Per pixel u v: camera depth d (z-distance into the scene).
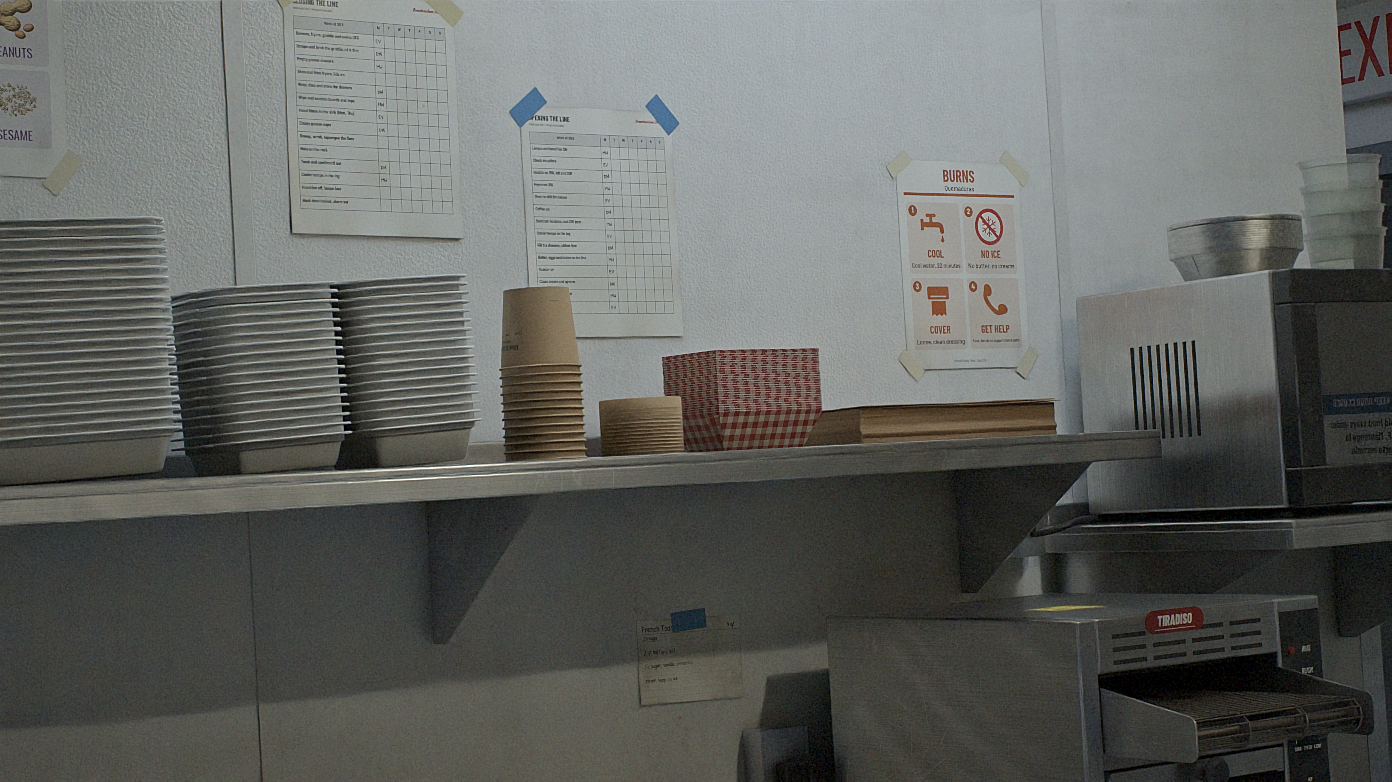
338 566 2.666
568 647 2.826
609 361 2.883
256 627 2.605
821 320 3.067
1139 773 2.573
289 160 2.663
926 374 3.159
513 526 2.563
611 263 2.893
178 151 2.592
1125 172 3.386
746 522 2.981
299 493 2.321
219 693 2.578
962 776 2.706
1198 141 3.473
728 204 2.997
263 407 2.373
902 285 3.146
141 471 2.281
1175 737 2.464
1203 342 3.057
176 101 2.594
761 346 3.011
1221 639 2.662
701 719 2.924
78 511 2.197
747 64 3.027
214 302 2.363
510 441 2.569
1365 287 3.011
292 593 2.633
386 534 2.702
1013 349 3.246
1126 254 3.377
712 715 2.934
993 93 3.256
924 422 2.863
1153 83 3.429
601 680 2.848
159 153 2.579
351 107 2.711
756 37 3.038
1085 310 3.236
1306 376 2.940
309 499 2.327
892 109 3.155
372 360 2.446
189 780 2.553
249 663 2.600
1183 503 3.095
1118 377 3.187
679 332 2.940
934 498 3.153
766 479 2.635
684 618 2.919
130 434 2.263
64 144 2.520
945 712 2.728
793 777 2.911
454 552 2.676
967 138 3.225
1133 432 2.951
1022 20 3.295
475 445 2.746
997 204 3.246
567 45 2.878
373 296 2.441
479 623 2.761
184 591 2.564
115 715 2.512
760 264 3.018
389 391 2.444
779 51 3.057
